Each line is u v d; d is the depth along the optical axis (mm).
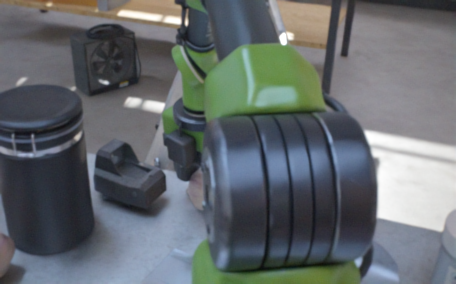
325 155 261
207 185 284
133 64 3152
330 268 285
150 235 726
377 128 2823
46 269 669
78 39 2957
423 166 2527
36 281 652
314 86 311
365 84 3277
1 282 649
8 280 652
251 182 253
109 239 718
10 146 616
